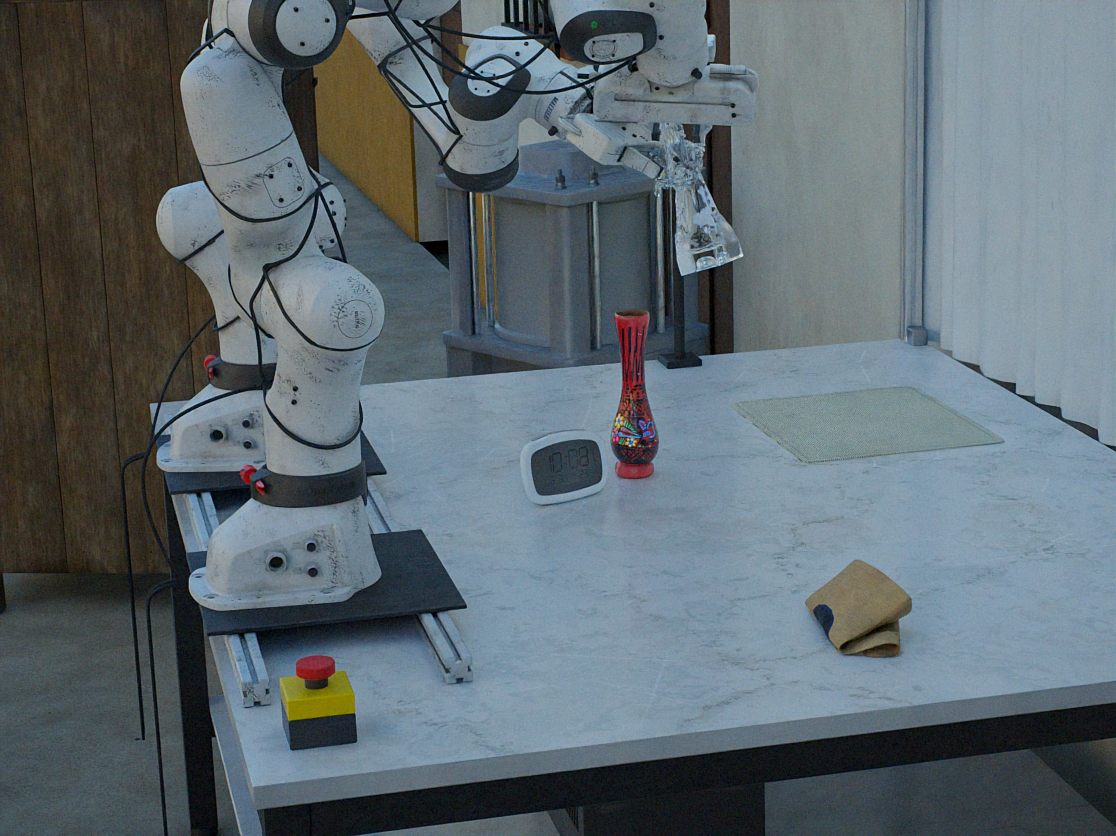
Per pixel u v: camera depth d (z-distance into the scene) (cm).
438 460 335.5
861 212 436.7
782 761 240.5
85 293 477.8
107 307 478.1
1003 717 245.3
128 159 469.6
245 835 333.1
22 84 467.5
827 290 458.7
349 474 268.2
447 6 261.4
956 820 330.8
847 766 242.4
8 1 463.4
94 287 477.2
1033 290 356.2
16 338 481.7
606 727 238.1
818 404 358.3
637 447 321.3
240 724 241.9
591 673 252.8
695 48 275.6
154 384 481.5
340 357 258.7
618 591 278.4
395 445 344.0
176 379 480.8
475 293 520.3
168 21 461.5
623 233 505.5
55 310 479.3
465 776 231.5
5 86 467.9
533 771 233.1
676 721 239.1
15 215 474.8
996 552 288.1
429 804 232.4
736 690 246.8
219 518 311.6
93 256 475.6
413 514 310.7
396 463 334.7
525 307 509.5
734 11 498.9
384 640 264.6
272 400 265.6
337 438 266.5
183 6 460.4
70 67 465.7
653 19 269.5
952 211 385.3
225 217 258.9
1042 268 350.5
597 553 292.5
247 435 321.3
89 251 475.4
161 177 469.9
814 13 451.4
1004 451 331.2
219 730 371.0
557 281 495.6
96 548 492.2
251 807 342.3
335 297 255.4
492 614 271.9
